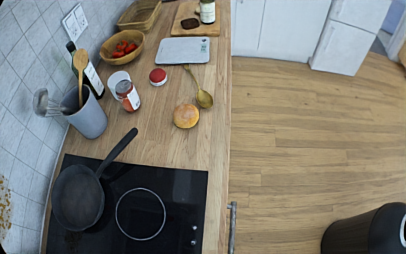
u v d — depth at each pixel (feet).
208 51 2.736
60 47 1.921
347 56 5.695
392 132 5.285
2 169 1.145
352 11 4.249
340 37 5.144
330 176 4.759
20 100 1.403
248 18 5.474
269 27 5.642
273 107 5.900
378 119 5.578
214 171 1.967
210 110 2.317
